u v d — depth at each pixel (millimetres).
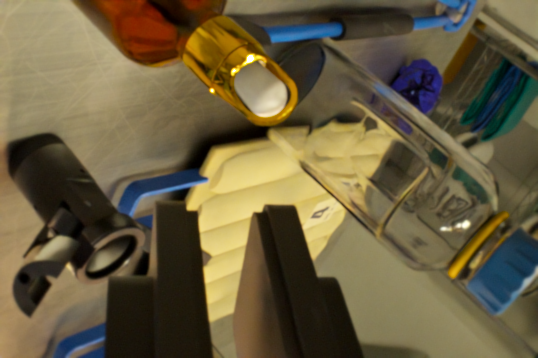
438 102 2528
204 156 456
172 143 417
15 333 433
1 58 277
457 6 556
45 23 282
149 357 87
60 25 288
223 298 623
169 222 99
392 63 581
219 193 475
